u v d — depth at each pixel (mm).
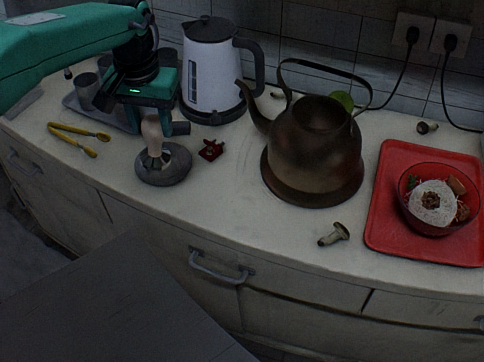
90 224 866
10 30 243
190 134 827
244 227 626
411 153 822
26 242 1167
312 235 623
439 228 561
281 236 617
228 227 622
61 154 707
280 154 673
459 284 529
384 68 924
